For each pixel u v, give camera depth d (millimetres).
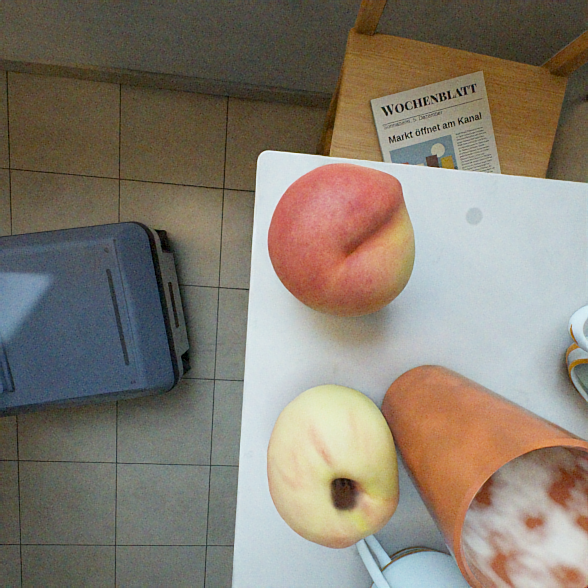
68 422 944
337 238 116
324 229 115
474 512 159
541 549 135
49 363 660
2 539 974
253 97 857
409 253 128
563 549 130
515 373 208
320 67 725
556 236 199
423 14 555
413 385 180
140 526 1001
